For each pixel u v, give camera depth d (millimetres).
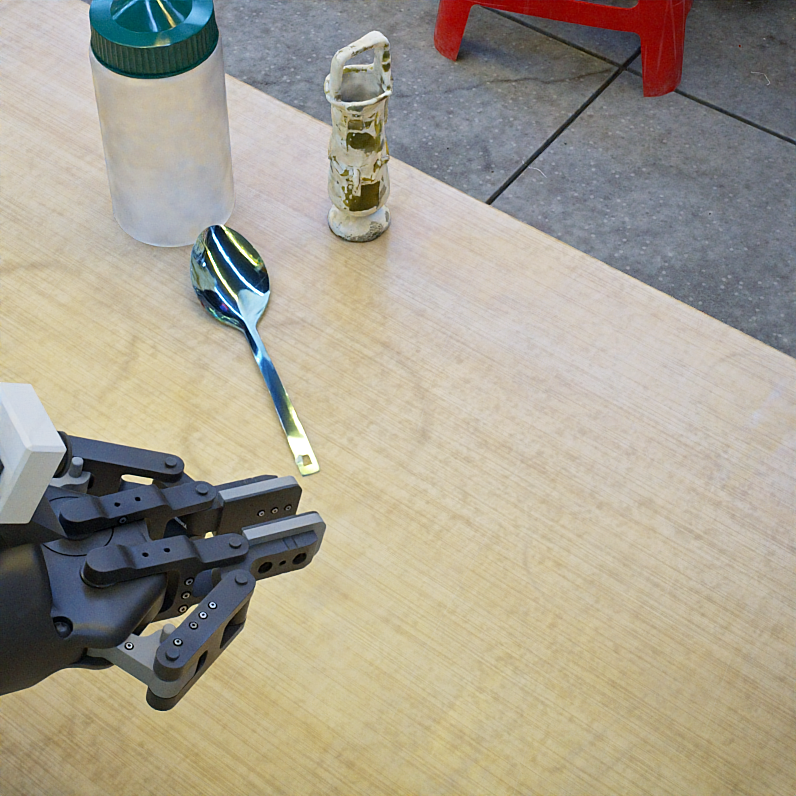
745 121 2235
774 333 1957
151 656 612
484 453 898
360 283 988
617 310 971
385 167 986
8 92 1115
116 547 631
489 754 773
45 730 783
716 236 2073
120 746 777
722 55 2327
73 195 1043
